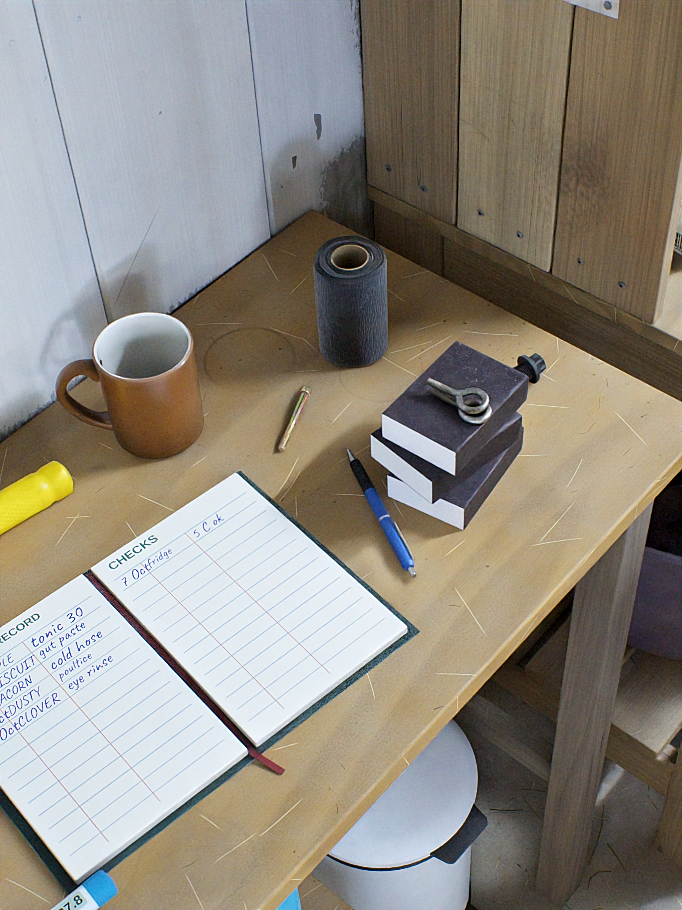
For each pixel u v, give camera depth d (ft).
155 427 3.645
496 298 4.544
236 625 3.344
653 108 3.599
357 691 3.243
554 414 3.789
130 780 3.084
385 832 4.961
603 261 4.064
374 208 4.675
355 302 3.752
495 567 3.459
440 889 5.293
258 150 4.097
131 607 3.395
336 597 3.383
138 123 3.653
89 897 2.896
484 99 3.997
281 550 3.487
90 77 3.444
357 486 3.656
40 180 3.483
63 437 3.826
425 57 4.055
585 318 4.308
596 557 3.525
